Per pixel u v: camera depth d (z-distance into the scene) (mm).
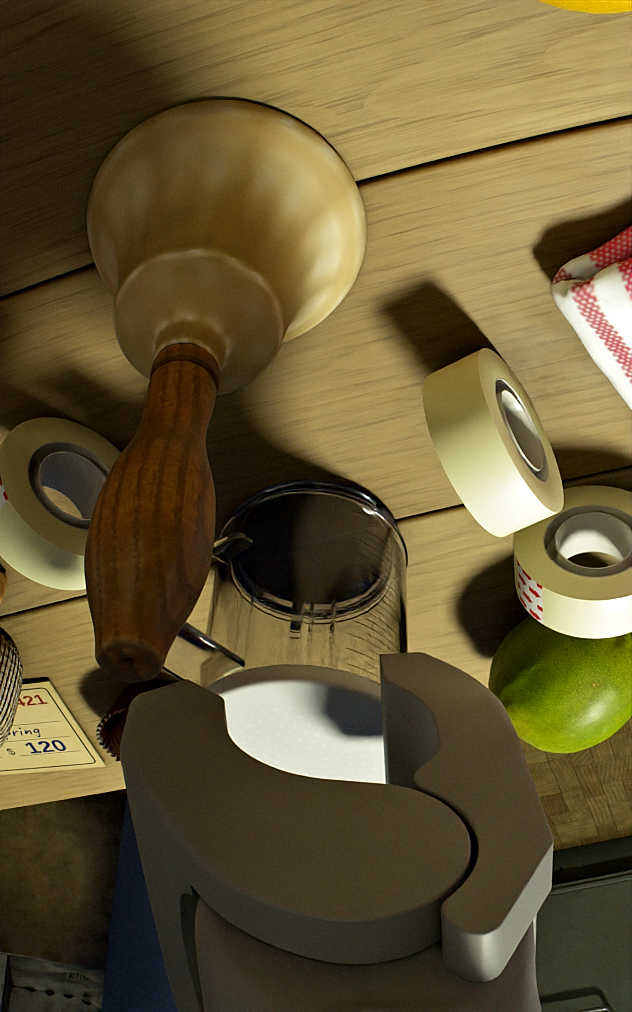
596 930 1943
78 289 296
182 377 228
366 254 303
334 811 199
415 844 191
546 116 278
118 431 337
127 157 261
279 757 320
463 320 324
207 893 184
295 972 173
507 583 413
